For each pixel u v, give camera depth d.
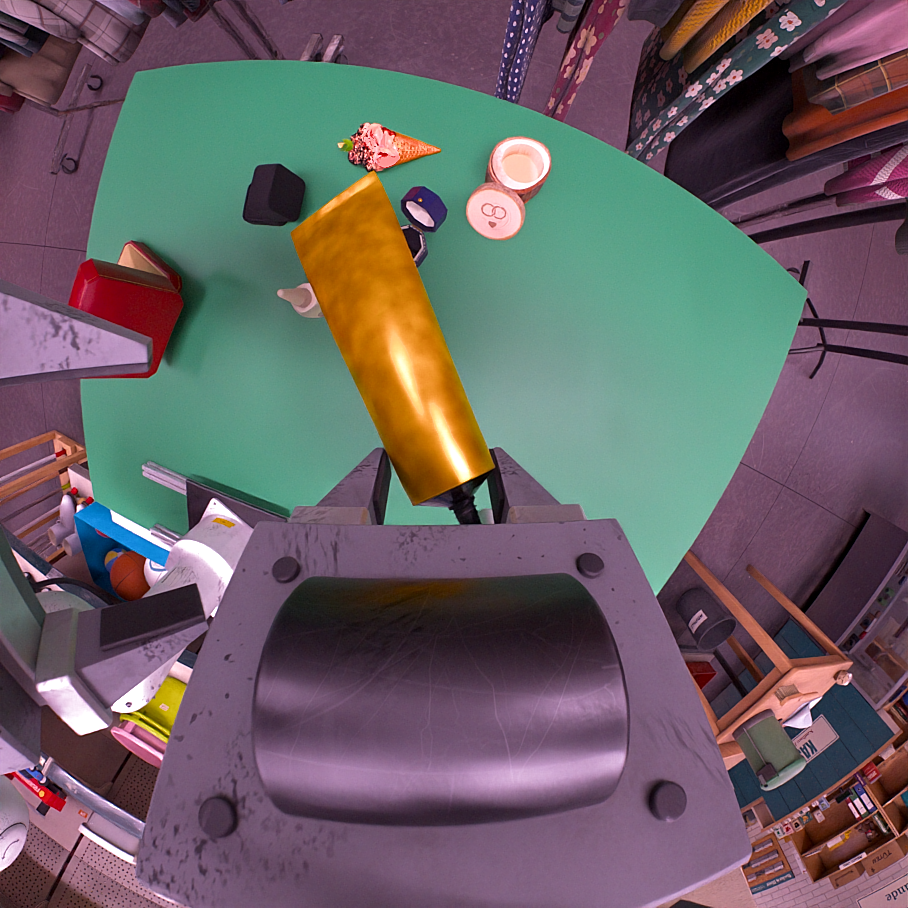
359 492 0.105
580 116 0.777
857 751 0.760
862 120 0.111
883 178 0.136
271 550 0.066
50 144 0.602
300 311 0.287
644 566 0.484
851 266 0.867
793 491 1.271
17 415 1.085
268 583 0.059
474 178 0.303
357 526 0.074
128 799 0.456
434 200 0.263
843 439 1.171
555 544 0.071
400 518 0.446
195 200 0.293
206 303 0.341
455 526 0.075
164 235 0.304
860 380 1.056
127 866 0.287
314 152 0.285
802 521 1.343
